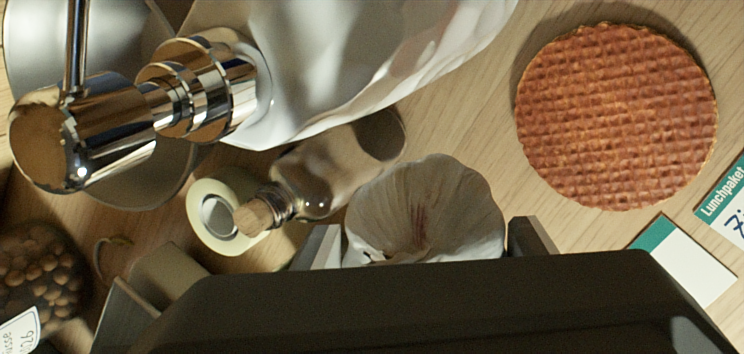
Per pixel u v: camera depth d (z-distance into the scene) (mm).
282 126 185
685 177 298
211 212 399
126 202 353
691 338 115
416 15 208
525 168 332
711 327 118
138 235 450
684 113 291
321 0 183
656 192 305
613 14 297
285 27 180
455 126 340
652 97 294
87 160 134
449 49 242
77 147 132
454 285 117
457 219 170
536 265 126
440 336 103
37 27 363
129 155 144
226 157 401
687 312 115
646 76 293
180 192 424
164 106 157
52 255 461
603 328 109
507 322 107
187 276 408
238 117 171
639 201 309
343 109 198
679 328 114
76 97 136
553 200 331
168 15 315
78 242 476
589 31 297
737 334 314
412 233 164
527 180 333
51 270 467
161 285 395
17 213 495
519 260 128
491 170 339
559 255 131
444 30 226
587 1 300
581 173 315
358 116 216
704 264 310
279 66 179
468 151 341
